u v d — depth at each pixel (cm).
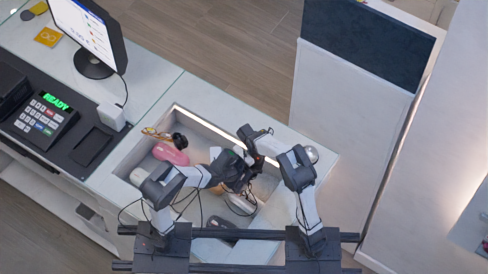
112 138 257.5
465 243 246.0
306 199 207.1
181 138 255.2
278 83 390.5
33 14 292.0
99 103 267.2
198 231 234.2
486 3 172.0
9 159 343.3
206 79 391.3
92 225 308.0
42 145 254.1
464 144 218.8
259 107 380.8
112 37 242.9
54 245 332.6
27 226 338.0
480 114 203.8
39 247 331.9
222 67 396.4
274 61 399.5
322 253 227.3
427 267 296.2
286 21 417.3
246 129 228.5
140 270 224.9
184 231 232.9
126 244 283.6
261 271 226.0
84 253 330.5
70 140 257.5
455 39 187.2
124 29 411.5
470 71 193.0
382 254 312.4
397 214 277.1
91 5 238.5
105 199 245.2
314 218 213.3
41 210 343.1
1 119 259.4
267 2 426.0
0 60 278.6
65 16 260.7
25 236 335.0
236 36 409.9
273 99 384.1
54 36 284.8
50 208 331.9
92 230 323.3
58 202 333.8
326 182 267.1
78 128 260.6
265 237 233.3
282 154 202.0
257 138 218.5
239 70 395.3
